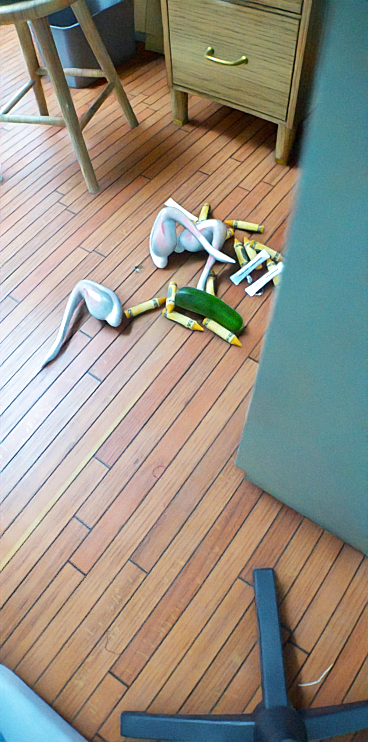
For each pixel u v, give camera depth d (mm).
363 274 214
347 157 168
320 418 369
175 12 904
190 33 931
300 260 235
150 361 835
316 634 600
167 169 1107
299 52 824
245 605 626
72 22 1335
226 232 891
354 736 528
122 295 911
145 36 1484
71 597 636
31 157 1161
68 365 837
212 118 1221
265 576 624
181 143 1162
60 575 652
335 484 473
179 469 734
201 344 850
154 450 751
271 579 621
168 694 566
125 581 648
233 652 593
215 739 492
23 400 802
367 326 242
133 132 1197
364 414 318
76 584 645
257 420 465
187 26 919
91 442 760
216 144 1156
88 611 625
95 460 745
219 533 681
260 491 712
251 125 1199
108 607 628
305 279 245
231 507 701
